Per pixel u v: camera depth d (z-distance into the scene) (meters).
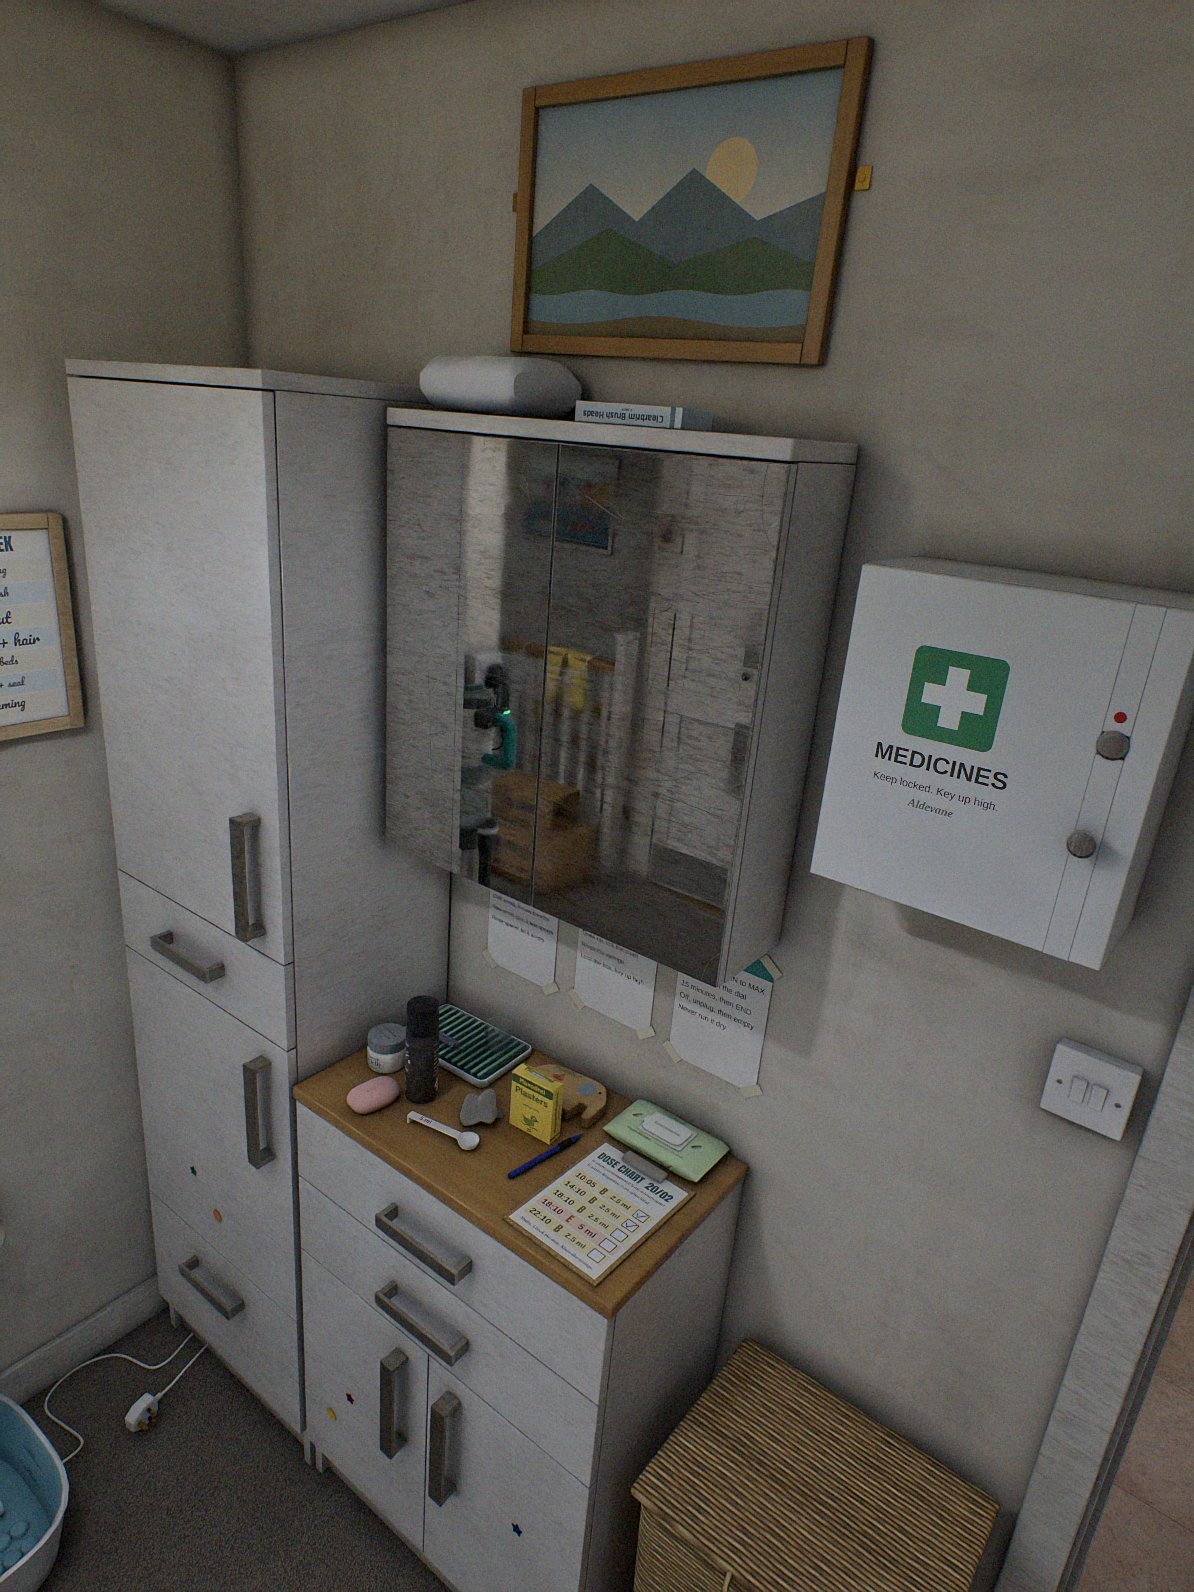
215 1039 1.651
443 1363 1.461
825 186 1.061
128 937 1.762
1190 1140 1.053
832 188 1.049
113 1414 1.924
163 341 1.600
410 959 1.685
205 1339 1.974
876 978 1.254
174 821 1.563
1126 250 0.919
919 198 1.014
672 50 1.135
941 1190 1.269
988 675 0.937
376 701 1.465
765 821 1.183
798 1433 1.363
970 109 0.969
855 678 1.020
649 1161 1.439
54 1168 1.857
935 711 0.976
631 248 1.217
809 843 1.267
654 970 1.476
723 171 1.125
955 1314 1.300
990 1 0.939
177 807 1.547
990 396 1.017
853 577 1.150
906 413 1.071
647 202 1.190
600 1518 1.373
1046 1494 1.262
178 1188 1.884
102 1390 1.968
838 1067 1.320
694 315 1.187
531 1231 1.293
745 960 1.251
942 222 1.007
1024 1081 1.167
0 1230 1.727
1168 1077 1.052
